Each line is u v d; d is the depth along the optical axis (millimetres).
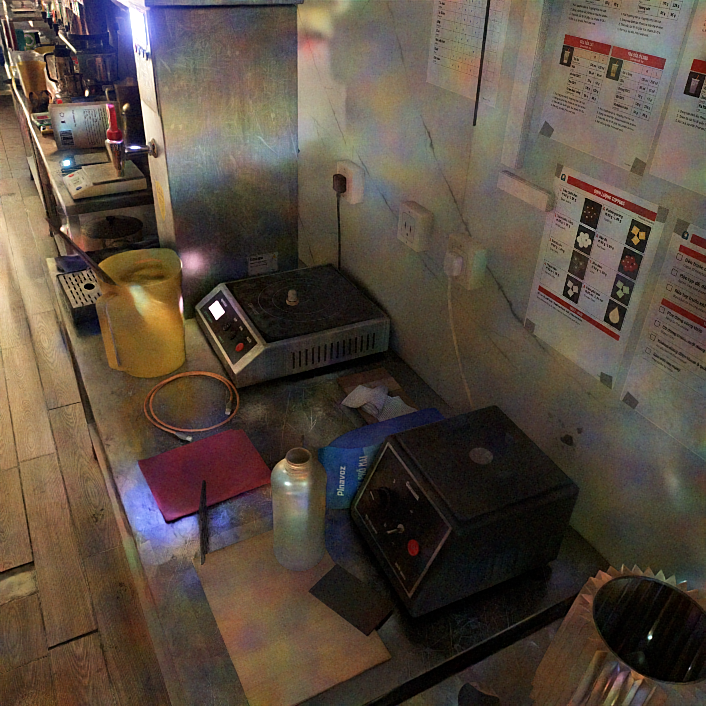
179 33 1355
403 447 1058
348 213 1715
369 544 1095
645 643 753
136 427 1352
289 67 1502
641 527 1051
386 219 1547
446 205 1320
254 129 1538
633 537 1072
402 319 1591
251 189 1613
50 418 2573
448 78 1218
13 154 5239
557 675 675
